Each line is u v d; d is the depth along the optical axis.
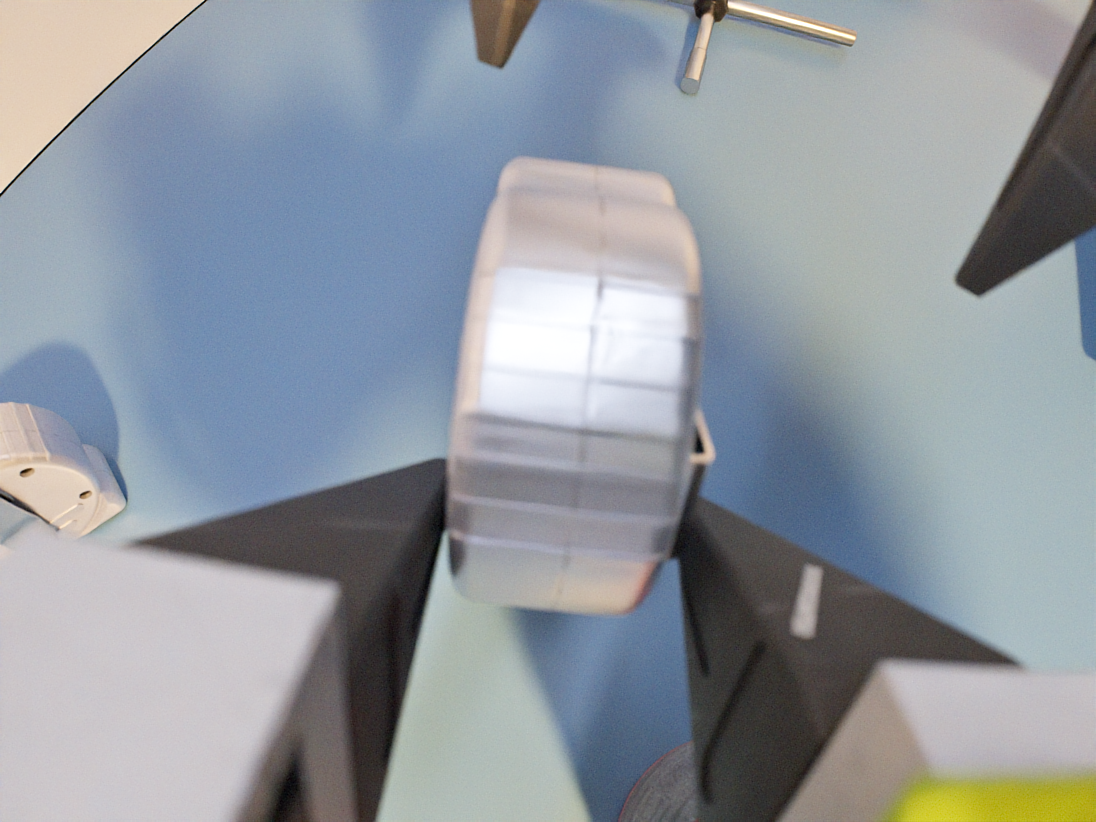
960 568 0.219
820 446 0.239
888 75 0.346
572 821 0.182
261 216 0.283
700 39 0.331
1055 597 0.214
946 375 0.255
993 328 0.267
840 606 0.064
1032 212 0.068
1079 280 0.283
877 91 0.338
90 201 0.287
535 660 0.203
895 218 0.293
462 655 0.203
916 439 0.241
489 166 0.299
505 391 0.066
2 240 0.276
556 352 0.067
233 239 0.276
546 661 0.203
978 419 0.246
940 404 0.249
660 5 0.366
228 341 0.253
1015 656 0.204
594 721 0.195
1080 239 0.295
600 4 0.364
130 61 0.334
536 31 0.349
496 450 0.067
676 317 0.068
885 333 0.263
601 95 0.324
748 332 0.261
